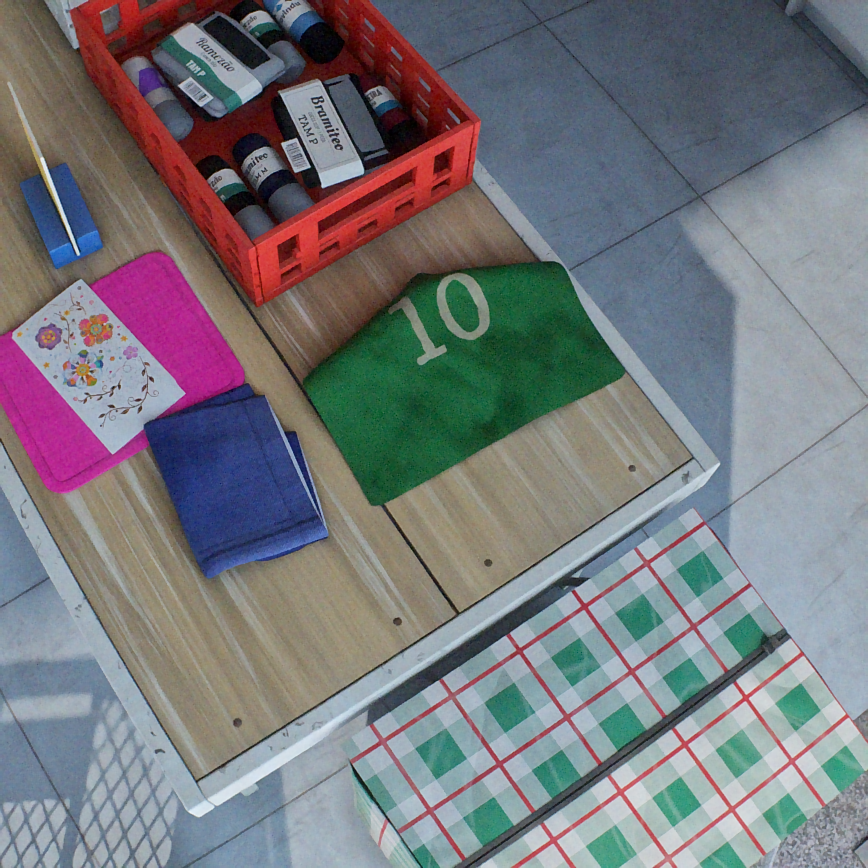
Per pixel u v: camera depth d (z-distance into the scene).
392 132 1.198
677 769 1.027
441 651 1.040
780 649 1.078
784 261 1.891
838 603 1.670
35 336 1.120
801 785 1.029
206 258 1.175
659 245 1.882
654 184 1.928
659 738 1.036
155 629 1.027
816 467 1.752
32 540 1.047
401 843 1.002
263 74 1.194
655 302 1.840
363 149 1.163
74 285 1.144
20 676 1.540
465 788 1.009
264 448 1.088
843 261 1.902
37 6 1.294
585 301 1.186
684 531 1.116
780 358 1.819
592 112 1.978
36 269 1.157
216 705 1.005
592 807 1.010
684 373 1.795
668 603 1.087
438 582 1.065
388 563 1.067
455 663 1.598
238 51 1.201
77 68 1.260
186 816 1.488
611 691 1.052
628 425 1.137
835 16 1.982
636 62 2.031
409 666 1.031
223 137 1.223
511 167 1.919
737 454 1.750
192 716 1.000
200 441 1.087
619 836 1.000
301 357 1.139
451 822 0.996
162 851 1.467
